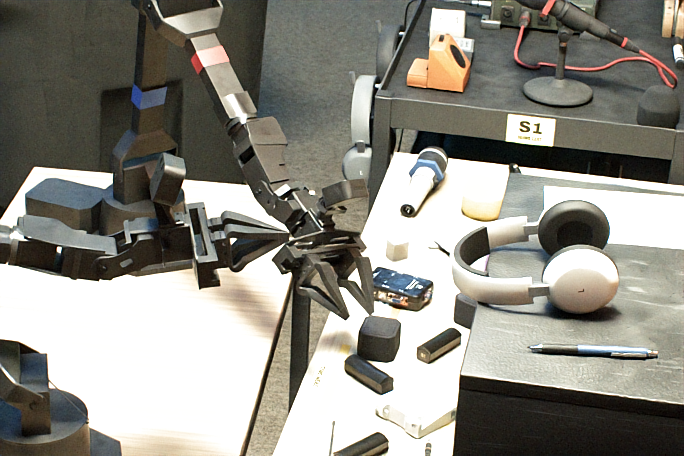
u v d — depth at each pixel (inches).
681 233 84.37
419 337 94.58
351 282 90.19
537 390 71.42
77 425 80.22
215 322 95.76
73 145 147.94
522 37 130.76
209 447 84.83
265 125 91.85
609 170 135.89
